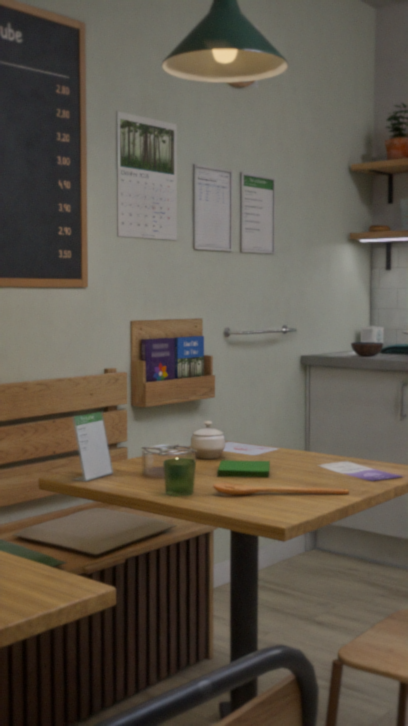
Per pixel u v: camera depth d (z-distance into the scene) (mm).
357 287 4237
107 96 2921
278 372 3764
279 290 3738
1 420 2599
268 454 2364
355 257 4208
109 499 1915
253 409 3639
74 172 2821
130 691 2524
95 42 2868
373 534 3820
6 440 2616
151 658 2586
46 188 2736
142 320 3086
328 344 4062
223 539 3528
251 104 3523
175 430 3270
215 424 3451
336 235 4066
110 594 1288
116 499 1902
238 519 1694
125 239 3019
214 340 3419
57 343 2809
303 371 3913
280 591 3448
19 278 2674
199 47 1925
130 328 3058
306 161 3845
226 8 2007
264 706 835
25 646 2229
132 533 2530
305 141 3831
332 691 1733
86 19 2834
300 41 3762
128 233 3021
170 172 3169
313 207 3906
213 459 2292
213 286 3398
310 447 3927
